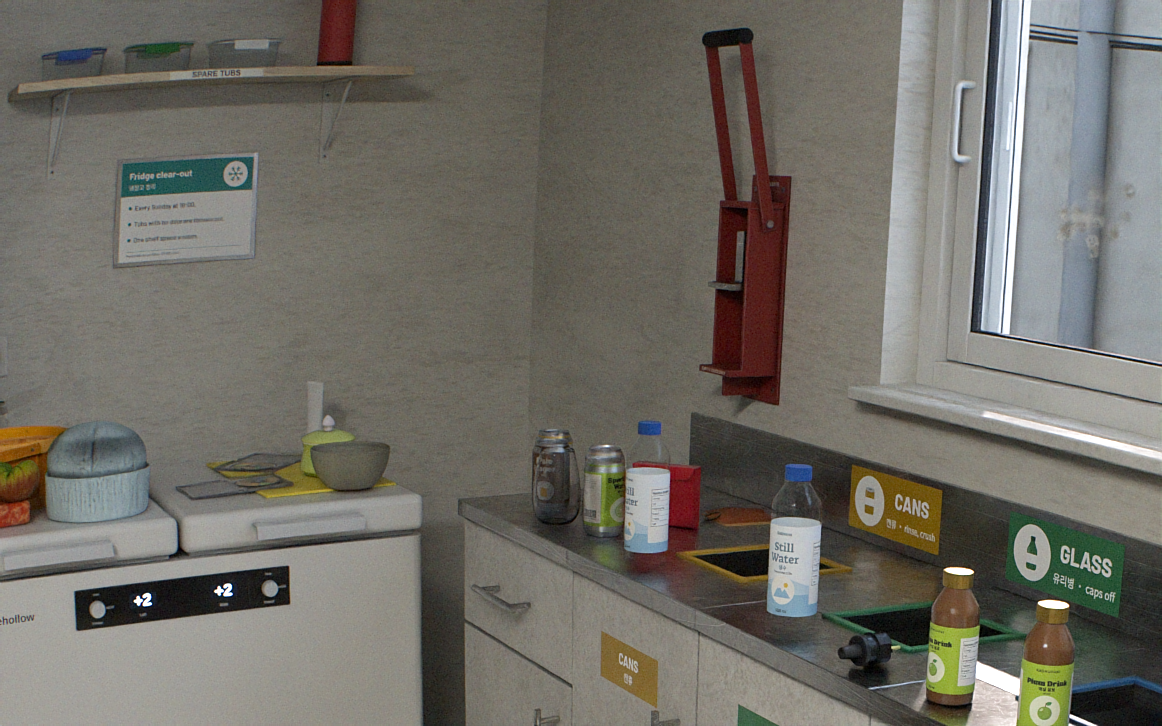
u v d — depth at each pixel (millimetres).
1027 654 1781
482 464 3754
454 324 3614
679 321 3178
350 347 3485
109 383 3181
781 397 2924
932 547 2606
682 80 3066
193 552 2739
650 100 3173
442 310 3587
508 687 2862
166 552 2692
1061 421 2391
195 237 3195
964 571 1899
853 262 2701
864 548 2699
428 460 3673
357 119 3332
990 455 2490
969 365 2656
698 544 2657
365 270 3453
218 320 3288
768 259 2841
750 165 2912
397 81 3357
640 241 3267
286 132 3247
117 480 2641
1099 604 2319
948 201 2609
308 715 2938
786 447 2902
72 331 3097
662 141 3153
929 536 2608
